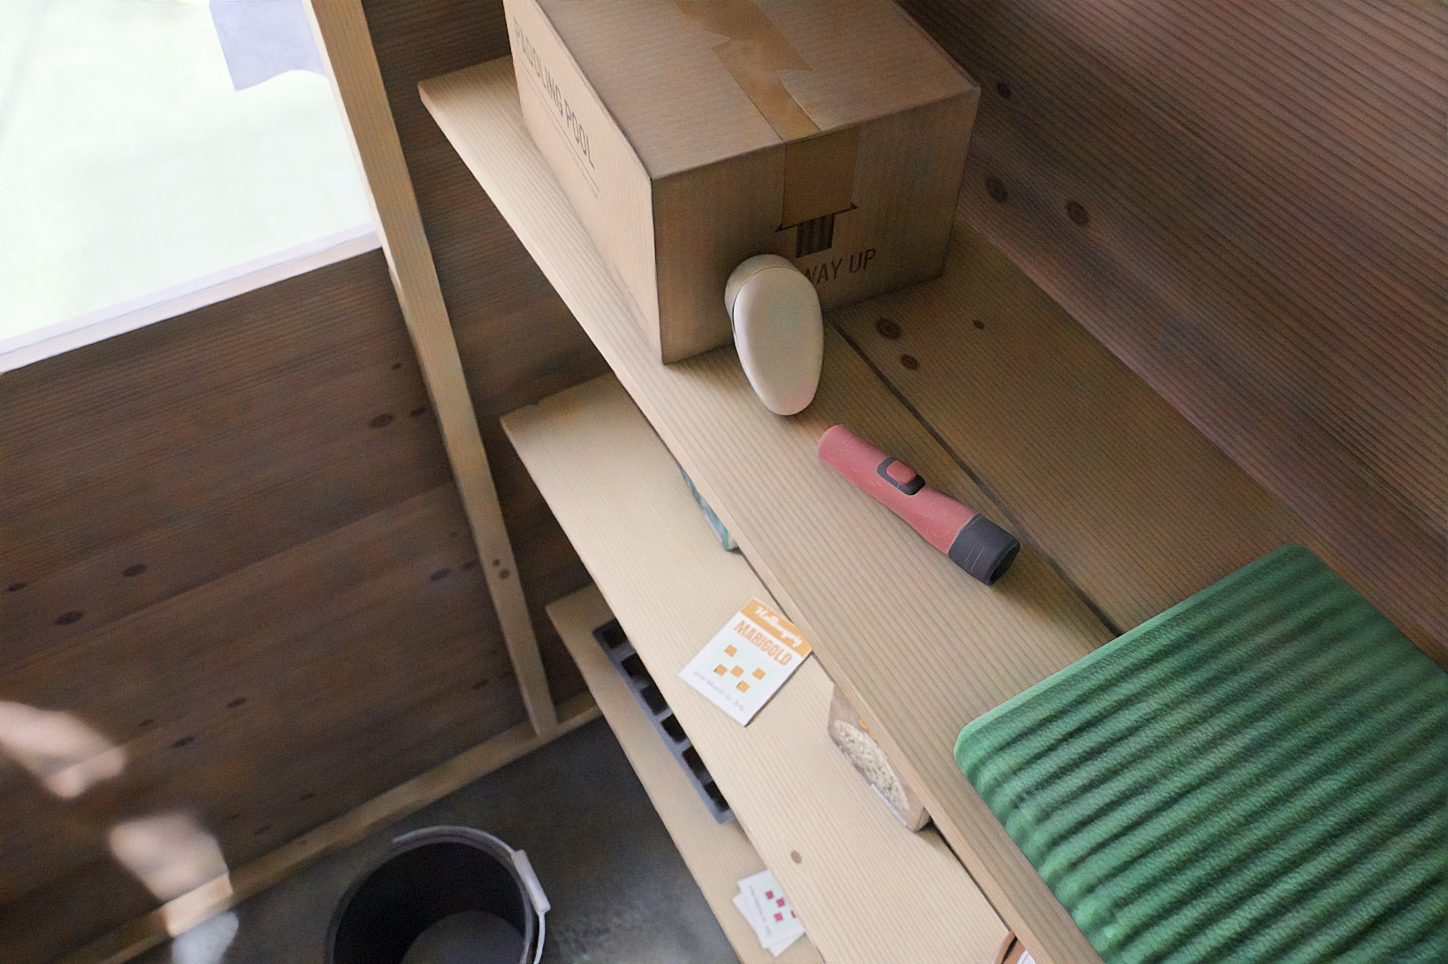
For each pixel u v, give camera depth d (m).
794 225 0.697
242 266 1.057
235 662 1.422
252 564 1.313
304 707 1.566
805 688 1.075
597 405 1.299
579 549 1.177
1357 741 0.545
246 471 1.208
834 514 0.671
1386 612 0.630
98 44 3.265
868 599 0.634
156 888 1.699
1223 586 0.600
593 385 1.318
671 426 0.713
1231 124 0.650
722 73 0.690
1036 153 0.804
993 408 0.723
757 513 0.671
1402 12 0.542
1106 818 0.521
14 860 1.478
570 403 1.301
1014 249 0.870
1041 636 0.620
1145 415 0.719
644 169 0.631
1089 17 0.711
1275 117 0.623
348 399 1.209
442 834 1.585
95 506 1.140
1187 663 0.570
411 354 1.209
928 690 0.599
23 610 1.189
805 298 0.664
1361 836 0.517
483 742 1.903
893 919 0.945
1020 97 0.795
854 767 1.025
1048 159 0.795
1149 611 0.630
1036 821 0.522
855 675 0.605
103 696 1.343
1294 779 0.533
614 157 0.678
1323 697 0.559
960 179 0.731
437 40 0.975
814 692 1.073
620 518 1.199
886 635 0.620
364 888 1.566
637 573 1.156
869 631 0.621
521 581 1.621
